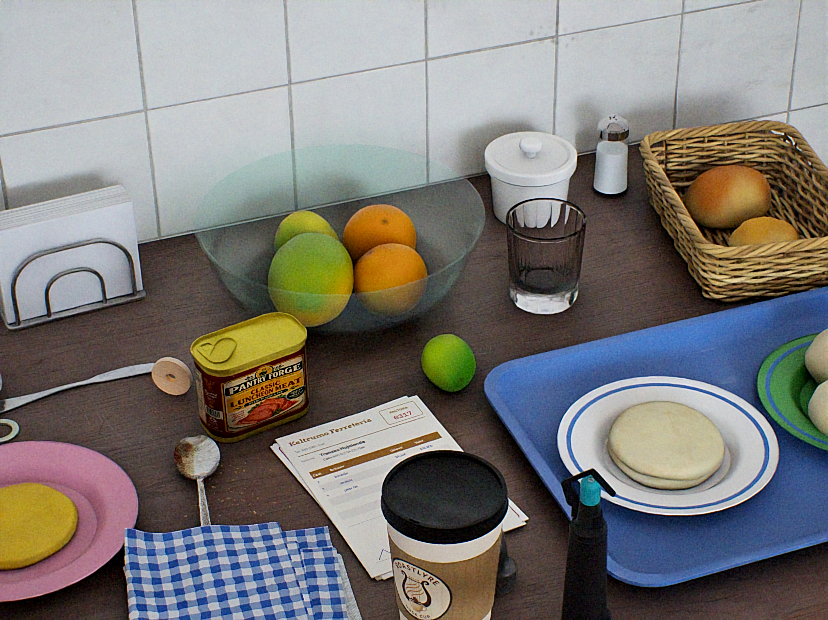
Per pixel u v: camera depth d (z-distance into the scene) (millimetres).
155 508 1502
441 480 1307
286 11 1774
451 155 1935
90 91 1742
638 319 1725
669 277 1785
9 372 1666
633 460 1498
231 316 1738
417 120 1895
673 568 1427
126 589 1421
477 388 1636
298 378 1576
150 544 1445
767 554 1410
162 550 1443
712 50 1985
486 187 1937
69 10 1690
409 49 1846
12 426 1594
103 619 1393
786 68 2036
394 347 1691
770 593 1408
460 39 1861
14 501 1484
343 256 1698
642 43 1947
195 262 1820
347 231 1760
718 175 1836
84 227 1705
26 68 1706
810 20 2012
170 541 1452
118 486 1499
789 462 1536
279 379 1564
